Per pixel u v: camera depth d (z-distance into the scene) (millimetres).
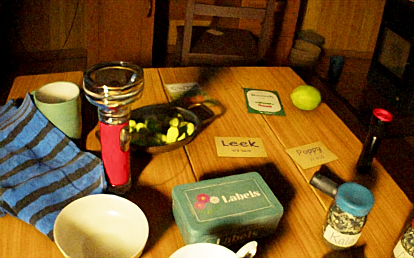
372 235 533
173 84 863
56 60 2658
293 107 841
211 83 892
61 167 575
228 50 1865
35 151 586
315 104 808
